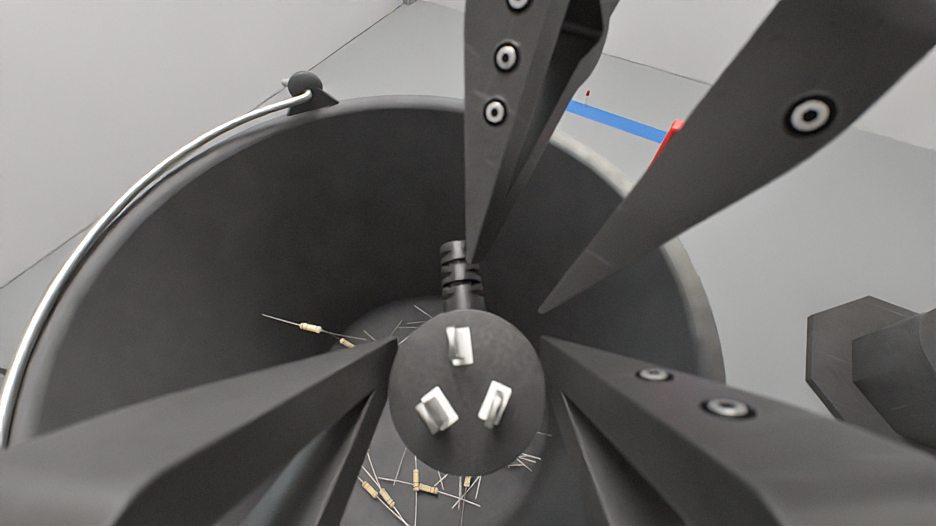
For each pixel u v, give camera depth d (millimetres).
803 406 402
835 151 615
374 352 90
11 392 145
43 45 415
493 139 87
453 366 96
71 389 163
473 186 94
